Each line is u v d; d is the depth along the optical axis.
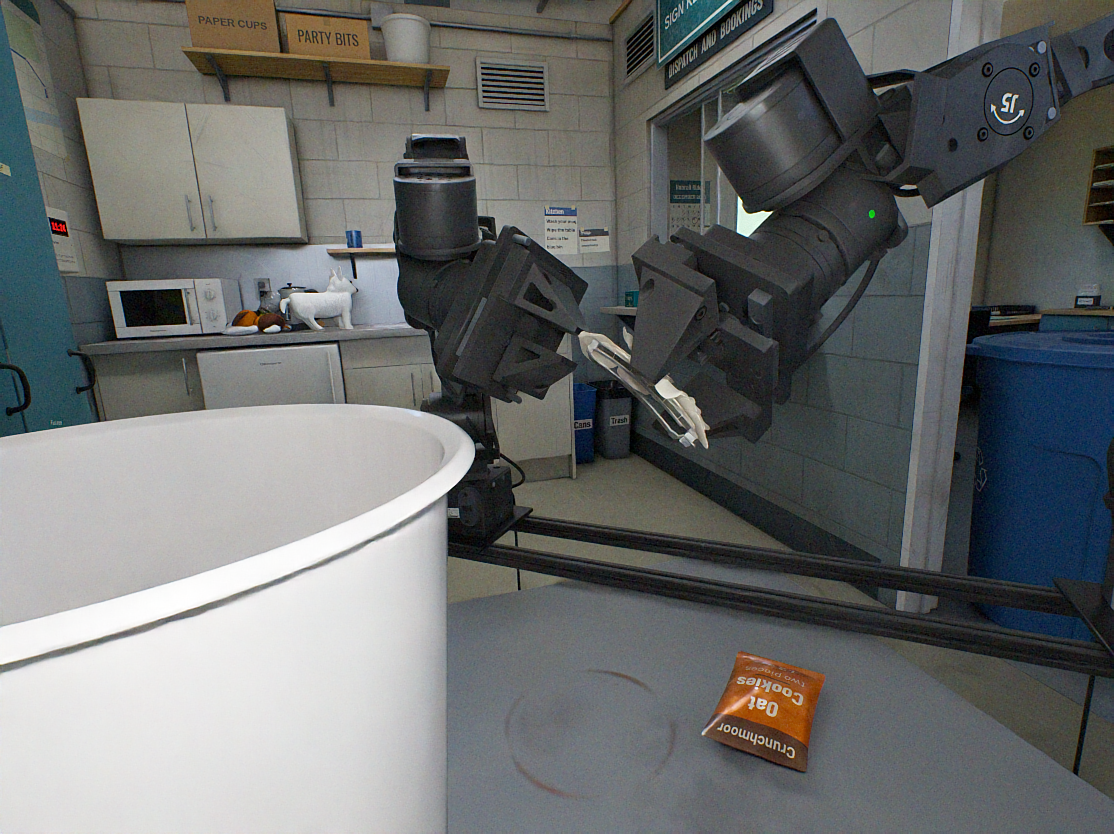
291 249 3.112
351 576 0.172
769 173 0.292
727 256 0.269
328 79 2.876
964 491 2.832
